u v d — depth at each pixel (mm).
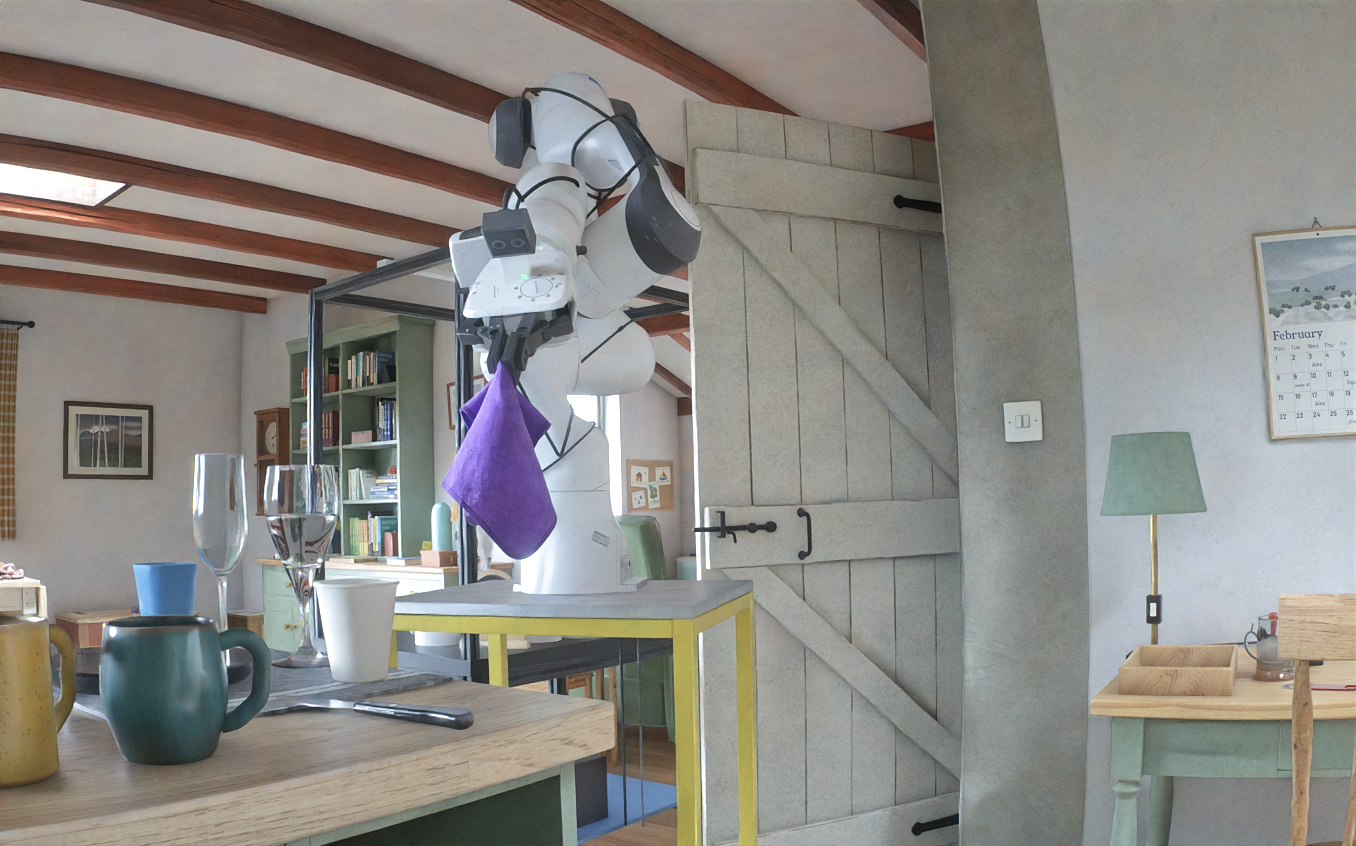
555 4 2464
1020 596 2080
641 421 10013
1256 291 1774
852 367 2441
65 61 2599
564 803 792
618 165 1177
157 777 545
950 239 2195
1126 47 1927
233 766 583
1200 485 1698
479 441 823
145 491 5874
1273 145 1735
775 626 2324
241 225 4583
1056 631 2027
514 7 2633
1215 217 1824
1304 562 1704
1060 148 2031
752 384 2334
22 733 497
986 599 2128
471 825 855
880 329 2486
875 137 2521
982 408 2145
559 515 1373
